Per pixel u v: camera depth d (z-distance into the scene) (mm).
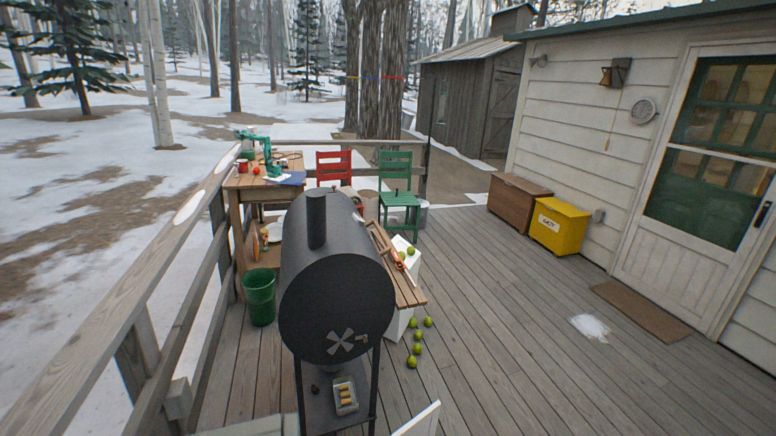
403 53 5463
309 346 996
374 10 6814
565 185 3362
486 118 7046
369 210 3121
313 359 1022
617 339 2045
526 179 3963
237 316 2001
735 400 1619
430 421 953
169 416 948
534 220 3390
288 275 935
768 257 1790
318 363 1036
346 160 3231
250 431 394
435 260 2900
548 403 1583
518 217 3600
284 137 7850
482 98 6845
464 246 3202
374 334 1081
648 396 1630
